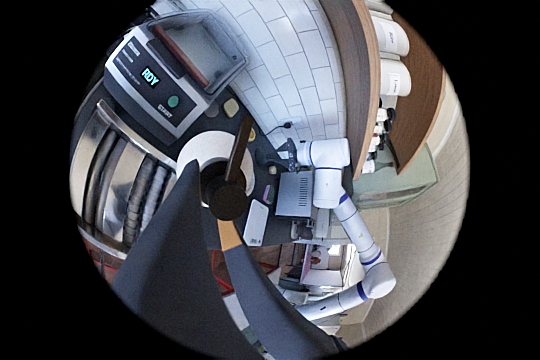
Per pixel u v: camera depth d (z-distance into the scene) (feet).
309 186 2.334
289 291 1.908
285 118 2.008
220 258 4.268
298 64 1.154
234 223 0.222
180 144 0.949
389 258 3.038
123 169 0.288
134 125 0.527
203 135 0.277
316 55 0.989
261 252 7.199
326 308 0.873
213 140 0.280
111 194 0.210
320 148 1.354
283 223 3.005
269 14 0.595
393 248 3.055
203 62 0.752
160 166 0.511
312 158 1.438
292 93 1.560
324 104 1.600
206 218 1.136
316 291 7.673
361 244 1.288
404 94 0.551
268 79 1.417
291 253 12.845
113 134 0.239
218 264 4.081
